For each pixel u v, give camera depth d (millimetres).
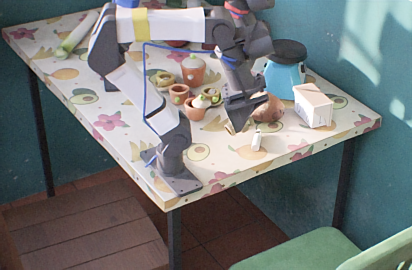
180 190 1596
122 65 1446
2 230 1524
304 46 1989
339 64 2046
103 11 1424
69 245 1863
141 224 1951
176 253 1763
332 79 2095
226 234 2599
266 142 1797
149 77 2034
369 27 1891
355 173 2148
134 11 1417
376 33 1876
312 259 1908
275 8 2222
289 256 1912
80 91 1945
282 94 1967
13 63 2384
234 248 2540
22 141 2564
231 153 1747
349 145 1995
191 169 1681
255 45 1476
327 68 2099
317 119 1854
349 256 1927
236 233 2607
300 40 2166
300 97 1872
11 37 2185
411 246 1423
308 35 2125
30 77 2309
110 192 2057
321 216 2383
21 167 2620
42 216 1951
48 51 2125
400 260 1444
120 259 1833
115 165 2893
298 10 2127
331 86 2061
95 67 1425
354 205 2205
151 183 1627
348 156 2018
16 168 2608
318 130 1860
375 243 2177
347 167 2044
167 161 1612
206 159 1719
